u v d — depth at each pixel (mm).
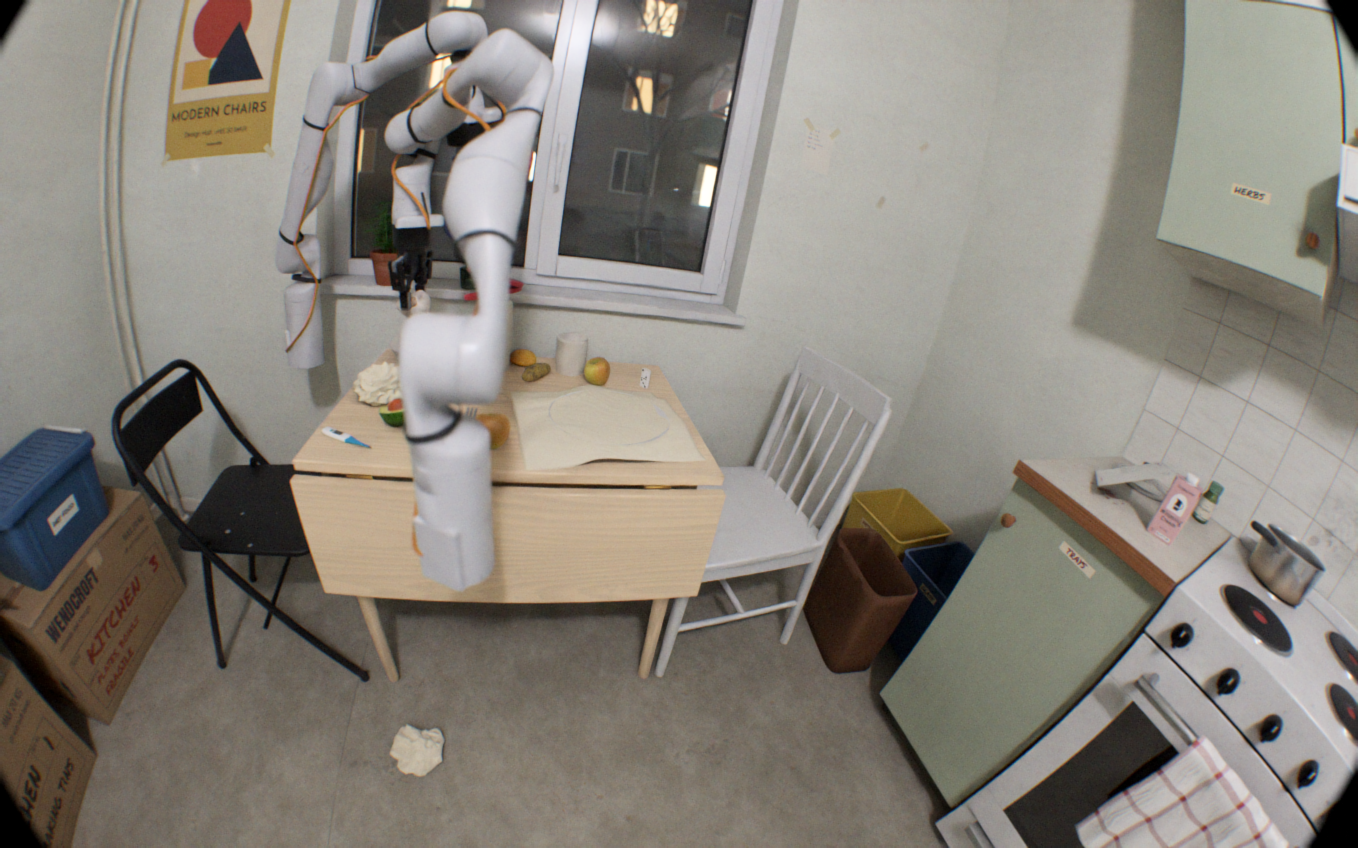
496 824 756
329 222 1126
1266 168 378
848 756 1039
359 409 859
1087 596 636
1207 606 408
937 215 1505
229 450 1229
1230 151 446
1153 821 320
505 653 1195
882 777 977
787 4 1141
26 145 350
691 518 889
